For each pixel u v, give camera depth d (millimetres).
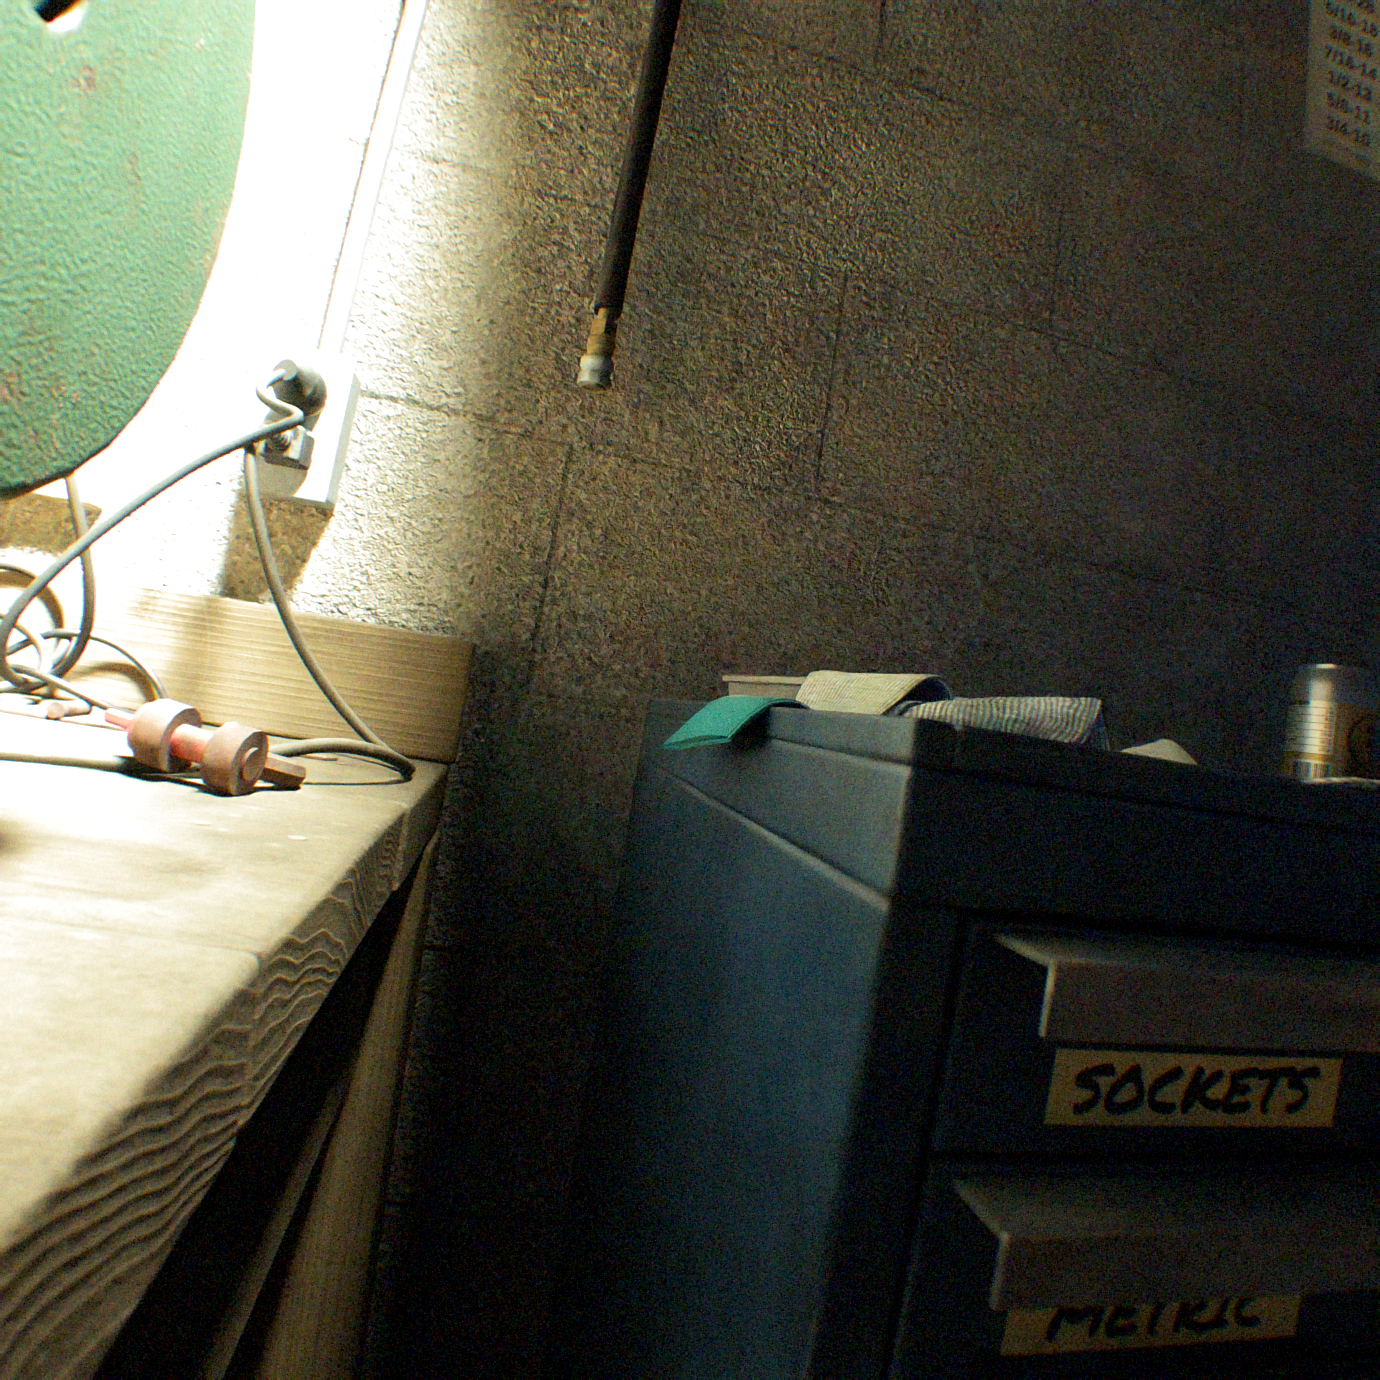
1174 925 223
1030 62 782
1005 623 751
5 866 190
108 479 604
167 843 242
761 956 289
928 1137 210
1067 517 768
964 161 762
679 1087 363
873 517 729
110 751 389
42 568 559
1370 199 866
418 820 448
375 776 478
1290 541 821
